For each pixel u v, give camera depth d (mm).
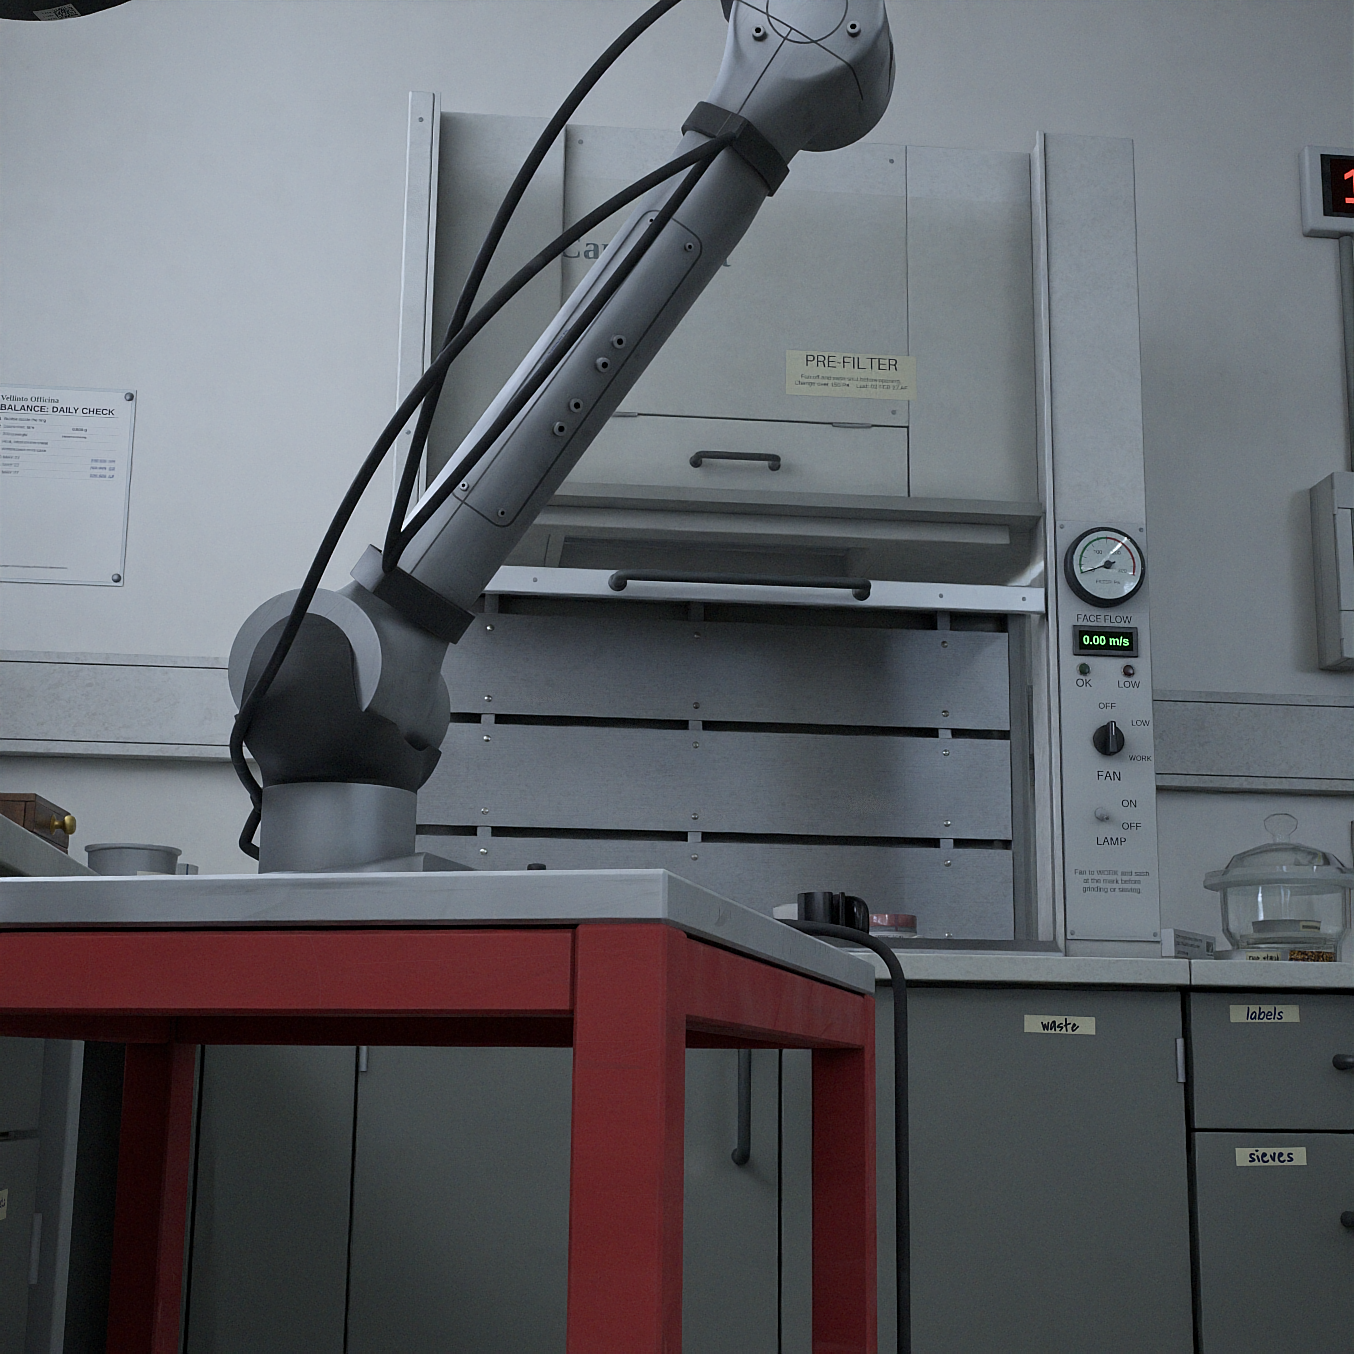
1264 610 3223
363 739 815
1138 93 3381
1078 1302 2305
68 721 2938
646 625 2999
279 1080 2259
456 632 865
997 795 3006
